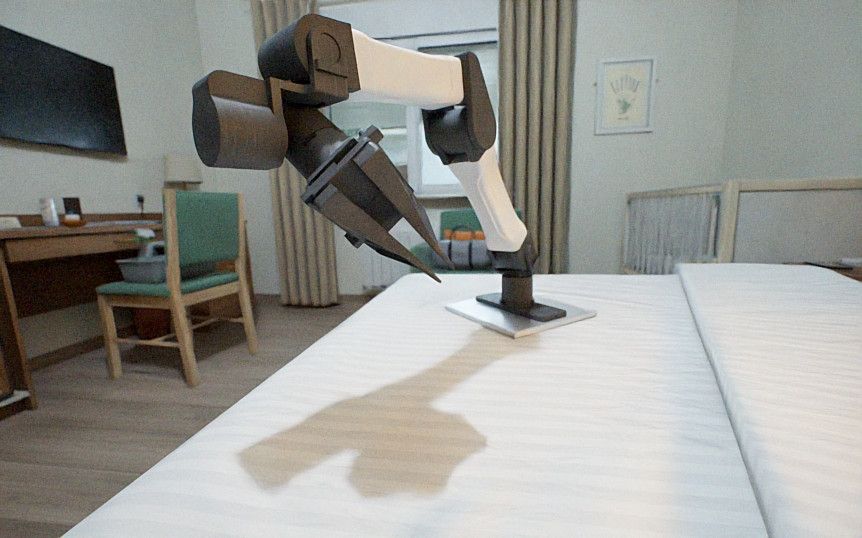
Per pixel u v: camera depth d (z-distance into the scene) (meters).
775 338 0.472
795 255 1.534
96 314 2.220
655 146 2.667
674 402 0.389
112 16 2.313
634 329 0.620
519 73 2.494
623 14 2.556
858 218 1.480
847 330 0.496
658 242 2.720
